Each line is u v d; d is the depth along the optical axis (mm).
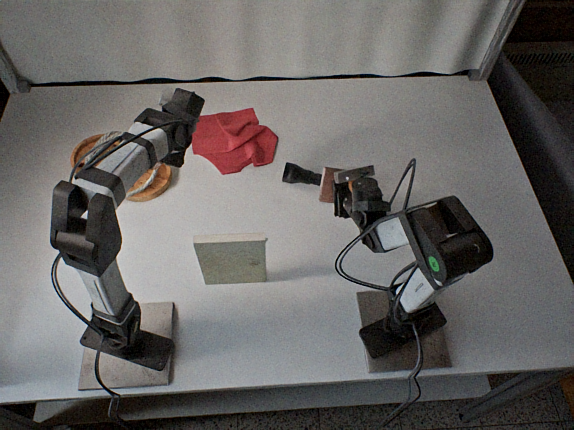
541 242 1240
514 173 1363
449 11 1403
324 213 1273
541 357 1075
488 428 1764
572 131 1912
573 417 1700
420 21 1409
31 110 1454
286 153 1384
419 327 1022
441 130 1448
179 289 1145
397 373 1048
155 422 1750
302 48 1461
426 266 785
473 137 1435
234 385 1026
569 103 2041
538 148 1626
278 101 1500
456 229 786
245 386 1026
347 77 1760
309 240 1227
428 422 1770
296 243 1221
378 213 1020
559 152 1554
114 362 1034
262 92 1520
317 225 1252
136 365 1031
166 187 1299
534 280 1180
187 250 1203
